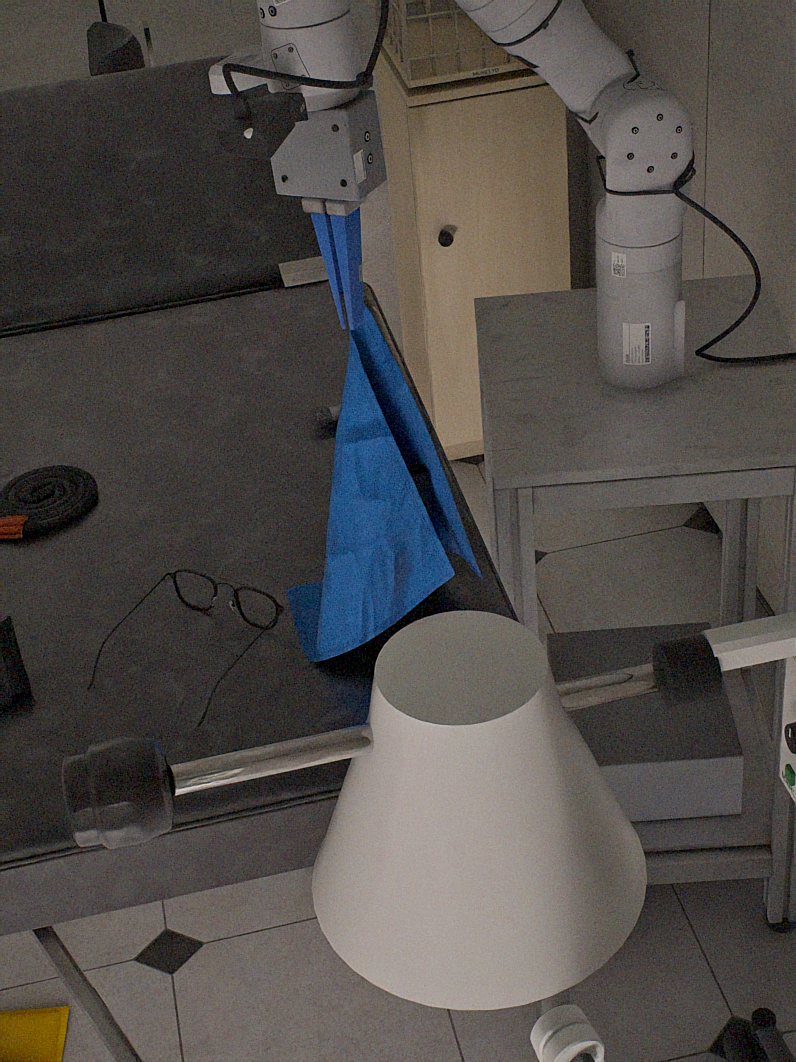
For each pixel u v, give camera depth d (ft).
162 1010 7.037
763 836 6.862
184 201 7.437
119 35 8.527
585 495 5.786
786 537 5.992
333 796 4.759
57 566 5.618
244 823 4.739
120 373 6.626
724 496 5.793
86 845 3.136
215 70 4.314
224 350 6.702
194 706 4.997
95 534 5.748
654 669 3.279
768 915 7.035
